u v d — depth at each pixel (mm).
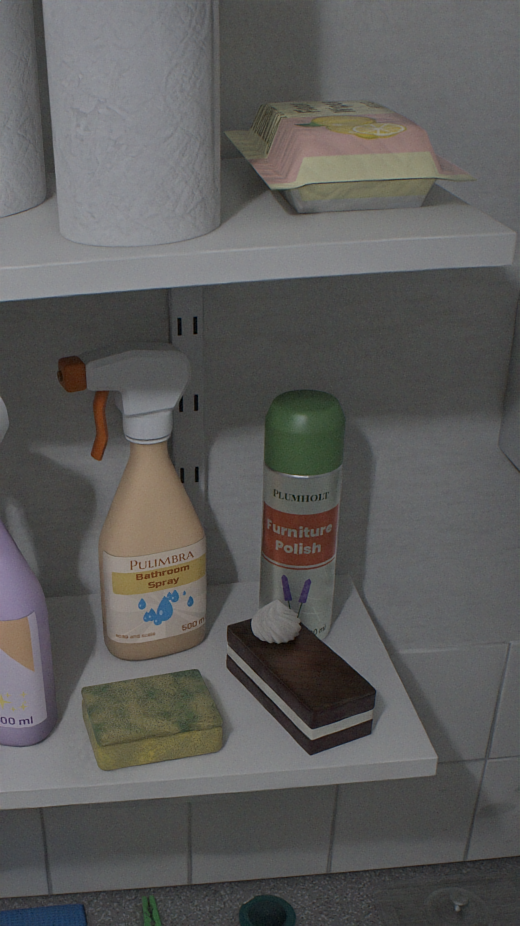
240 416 868
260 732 771
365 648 844
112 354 725
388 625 987
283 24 704
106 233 553
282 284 807
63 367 723
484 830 1134
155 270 542
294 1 695
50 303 813
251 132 684
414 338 832
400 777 741
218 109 541
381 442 883
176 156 531
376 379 851
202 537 813
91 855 1142
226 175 693
